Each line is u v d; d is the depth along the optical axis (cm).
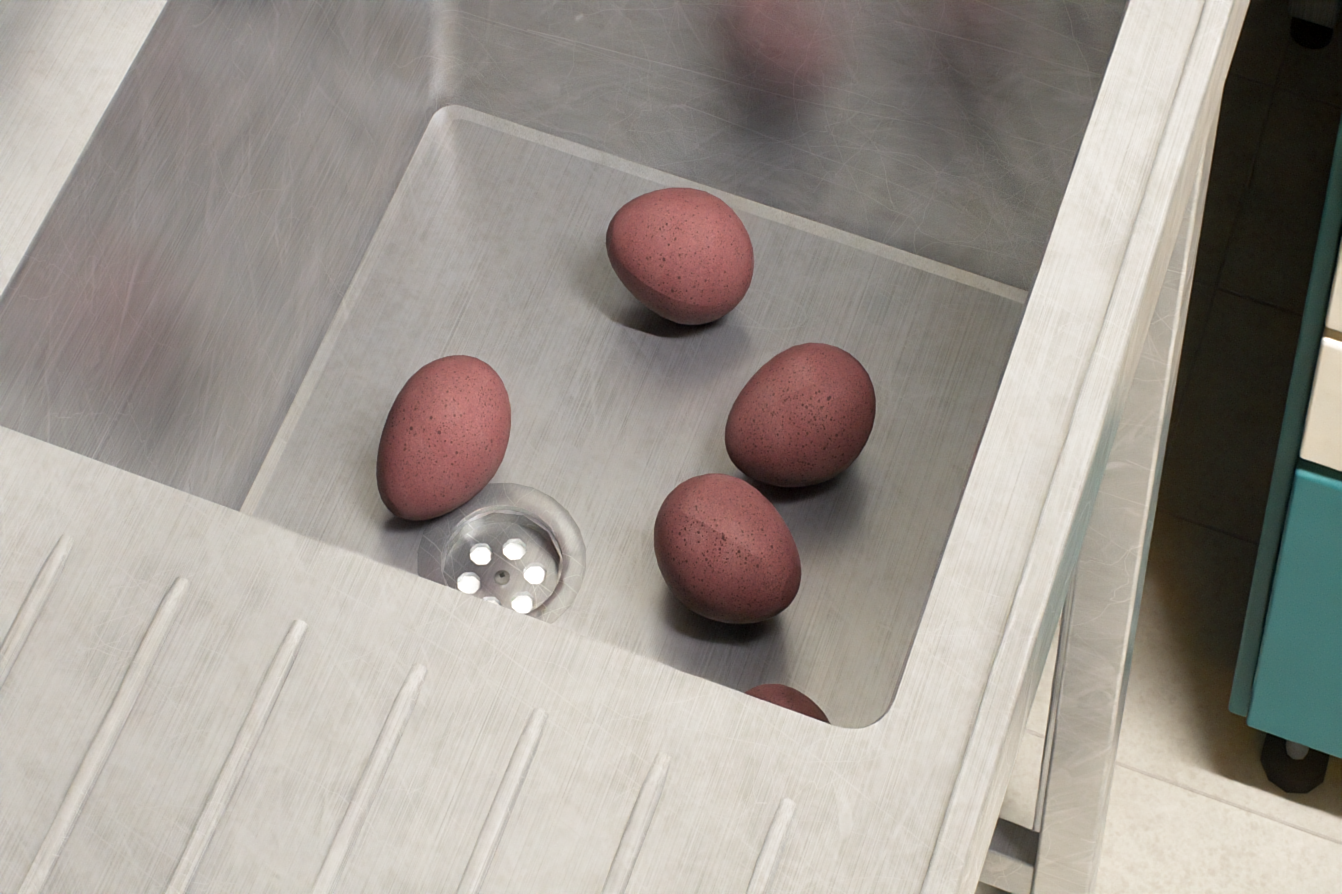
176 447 166.4
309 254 178.6
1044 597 135.0
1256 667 236.0
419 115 191.0
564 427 180.4
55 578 135.1
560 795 130.1
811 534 176.8
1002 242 185.0
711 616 171.2
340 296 184.5
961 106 180.2
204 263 164.5
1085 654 203.6
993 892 238.2
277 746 131.0
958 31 177.2
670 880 128.0
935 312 185.5
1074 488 138.1
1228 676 249.0
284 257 175.1
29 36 152.1
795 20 180.7
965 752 131.1
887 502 178.1
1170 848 240.6
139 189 154.8
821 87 182.9
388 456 173.9
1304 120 280.7
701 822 129.5
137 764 130.4
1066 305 144.5
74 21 152.6
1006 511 138.2
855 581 175.1
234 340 170.8
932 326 184.9
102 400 156.2
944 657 134.1
